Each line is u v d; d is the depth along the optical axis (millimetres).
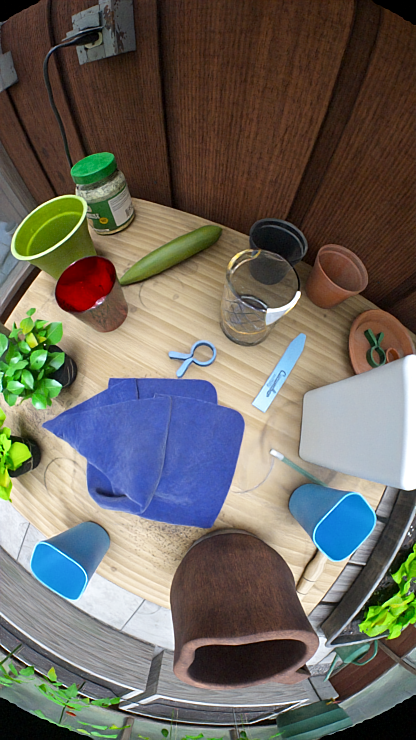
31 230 249
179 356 289
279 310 205
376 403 145
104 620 706
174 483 241
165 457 257
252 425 280
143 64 135
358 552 228
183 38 89
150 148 291
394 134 117
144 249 347
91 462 243
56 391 214
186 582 145
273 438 276
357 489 257
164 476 244
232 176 294
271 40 73
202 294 326
